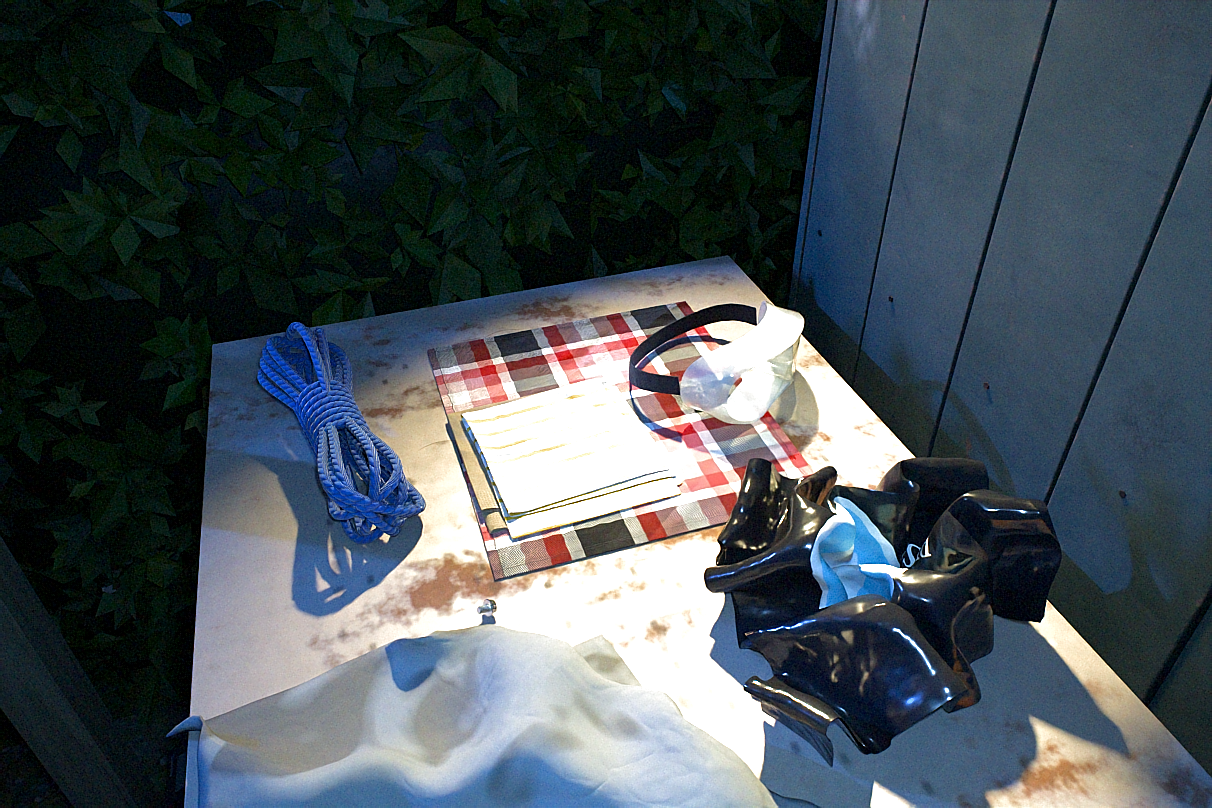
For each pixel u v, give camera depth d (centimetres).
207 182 123.8
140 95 128.9
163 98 129.8
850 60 91.7
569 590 67.6
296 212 139.3
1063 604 77.1
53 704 108.1
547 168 146.6
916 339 90.3
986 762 55.9
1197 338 59.3
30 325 129.1
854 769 55.7
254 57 132.2
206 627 65.3
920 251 86.7
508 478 76.2
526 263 158.1
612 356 92.5
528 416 83.2
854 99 92.5
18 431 143.1
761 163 154.1
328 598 67.4
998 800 53.9
